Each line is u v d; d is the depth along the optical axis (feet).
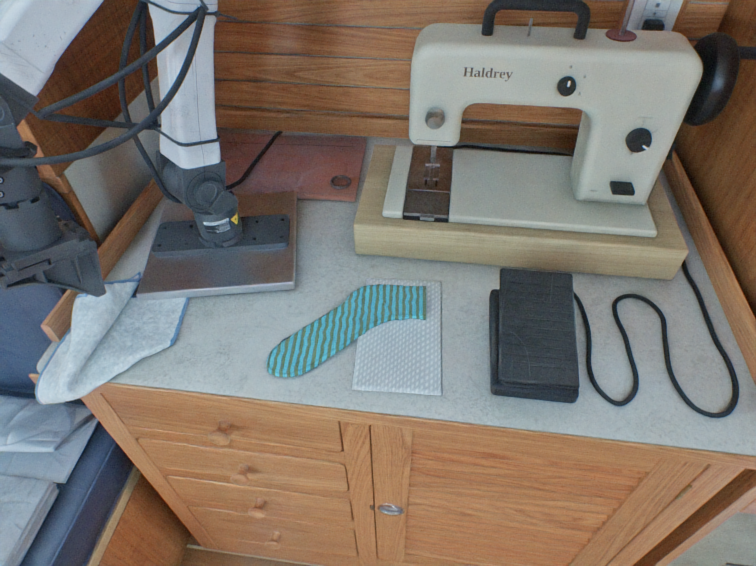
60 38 1.588
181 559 3.832
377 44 3.025
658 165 2.243
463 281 2.434
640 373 2.067
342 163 3.090
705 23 2.719
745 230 2.317
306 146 3.227
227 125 3.435
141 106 2.829
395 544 3.229
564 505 2.517
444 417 1.942
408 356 2.128
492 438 1.957
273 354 2.121
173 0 1.753
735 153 2.451
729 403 1.969
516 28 2.104
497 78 2.059
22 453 2.811
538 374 1.912
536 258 2.411
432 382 2.040
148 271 2.418
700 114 2.032
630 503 2.365
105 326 2.126
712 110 1.994
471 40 2.024
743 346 2.121
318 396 2.011
